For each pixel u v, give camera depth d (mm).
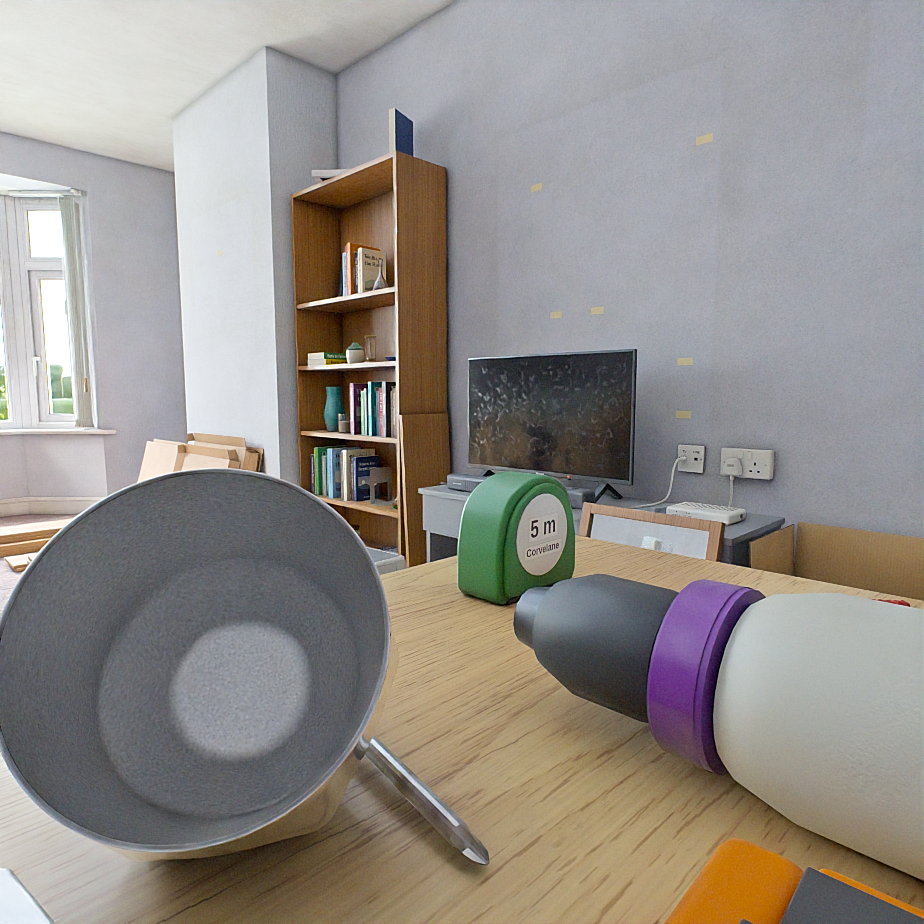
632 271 2146
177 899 144
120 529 142
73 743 141
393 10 2674
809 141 1741
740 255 1893
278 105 3013
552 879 150
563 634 207
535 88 2364
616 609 201
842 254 1707
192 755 183
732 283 1916
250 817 143
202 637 199
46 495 4495
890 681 141
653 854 158
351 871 152
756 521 1752
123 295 4469
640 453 2179
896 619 154
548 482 360
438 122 2733
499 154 2510
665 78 2012
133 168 4452
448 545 2456
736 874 117
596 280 2246
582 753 202
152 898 144
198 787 171
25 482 4477
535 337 2457
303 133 3115
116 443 4512
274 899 144
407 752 202
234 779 178
